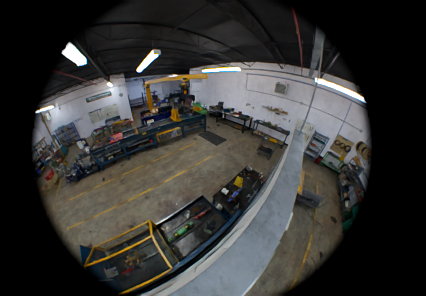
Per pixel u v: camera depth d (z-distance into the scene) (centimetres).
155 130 432.9
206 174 341.2
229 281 17.2
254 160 400.2
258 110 576.1
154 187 288.3
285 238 150.2
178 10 96.7
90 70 270.1
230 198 167.6
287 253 119.1
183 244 113.8
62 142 400.1
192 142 510.7
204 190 288.8
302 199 207.2
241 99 635.3
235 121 748.7
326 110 273.0
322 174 297.6
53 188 173.3
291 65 312.1
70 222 122.8
